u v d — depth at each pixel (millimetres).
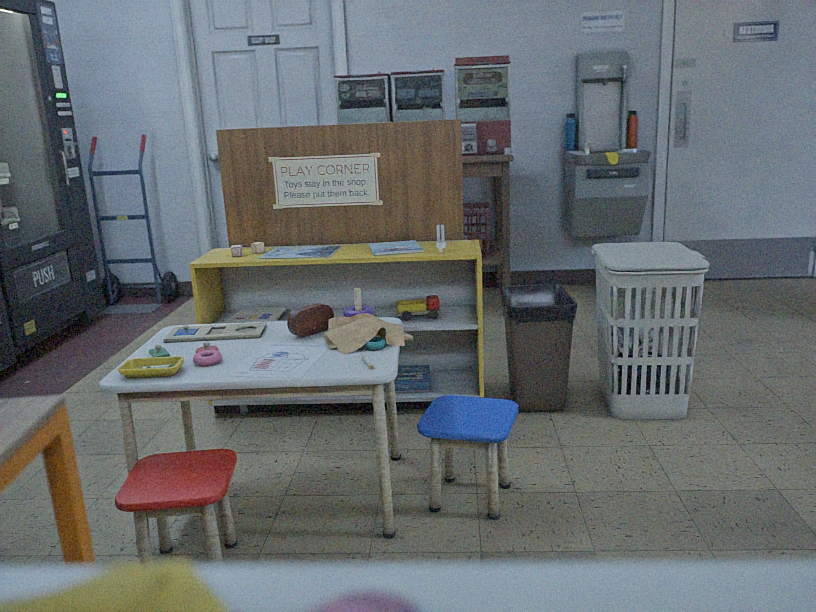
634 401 2677
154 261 4568
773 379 3013
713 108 4377
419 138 2820
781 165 4449
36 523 2172
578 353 3425
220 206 4785
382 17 4337
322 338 2190
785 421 2625
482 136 3930
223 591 484
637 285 2538
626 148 4434
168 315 4401
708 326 3739
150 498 1739
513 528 2038
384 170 2860
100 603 393
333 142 2840
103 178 4686
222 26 4479
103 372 3452
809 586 463
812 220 4530
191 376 1917
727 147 4435
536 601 460
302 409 2894
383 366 1928
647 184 4132
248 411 2908
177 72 4482
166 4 4377
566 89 4398
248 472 2424
